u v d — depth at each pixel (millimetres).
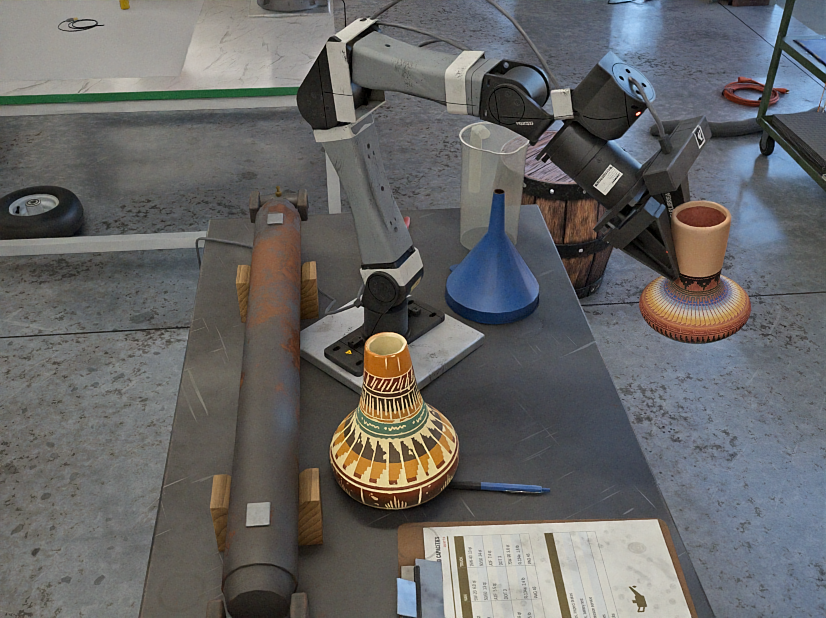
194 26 3008
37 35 2930
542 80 984
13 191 3565
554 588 963
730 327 985
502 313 1350
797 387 2603
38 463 2347
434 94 1009
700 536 2155
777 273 3094
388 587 969
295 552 893
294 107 4254
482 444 1149
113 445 2402
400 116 4172
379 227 1156
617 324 2851
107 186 3602
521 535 1022
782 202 3507
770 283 3044
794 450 2393
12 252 2834
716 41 5024
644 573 979
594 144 962
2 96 2520
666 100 4334
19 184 3614
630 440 1155
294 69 2690
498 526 1032
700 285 988
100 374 2643
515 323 1361
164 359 2701
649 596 955
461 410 1201
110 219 3386
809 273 3095
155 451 2384
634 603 948
